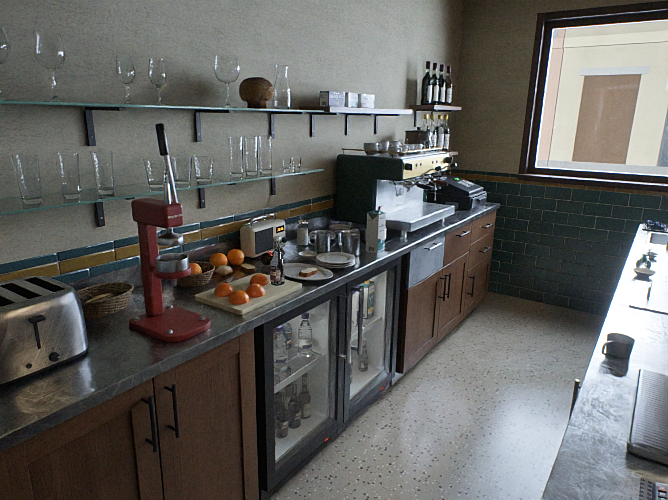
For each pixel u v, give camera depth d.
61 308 1.270
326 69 2.667
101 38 1.627
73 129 1.599
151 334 1.469
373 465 2.240
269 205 2.461
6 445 1.027
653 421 1.064
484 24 4.030
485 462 2.274
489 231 3.830
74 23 1.549
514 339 3.540
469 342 3.479
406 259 2.658
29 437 1.064
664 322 1.645
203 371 1.504
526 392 2.860
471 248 3.519
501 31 3.968
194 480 1.551
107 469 1.275
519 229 4.223
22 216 1.515
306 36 2.484
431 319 3.098
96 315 1.587
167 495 1.455
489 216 3.762
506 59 3.991
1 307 1.187
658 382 1.222
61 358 1.286
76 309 1.311
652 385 1.208
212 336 1.481
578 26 3.734
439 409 2.677
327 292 2.040
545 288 4.205
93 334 1.481
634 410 1.135
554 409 2.698
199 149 2.038
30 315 1.209
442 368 3.113
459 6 4.006
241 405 1.671
